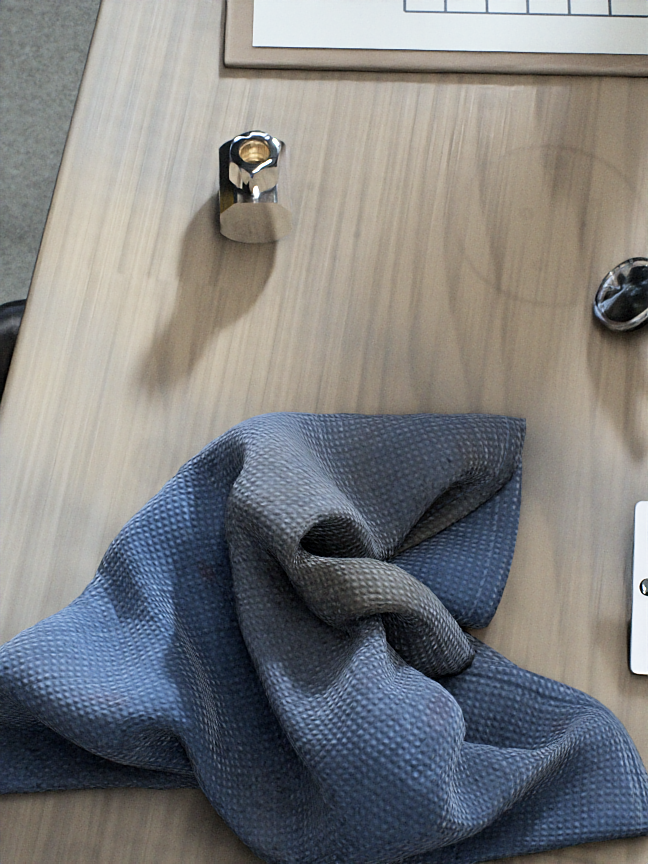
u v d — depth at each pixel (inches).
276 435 29.97
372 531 30.78
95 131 34.55
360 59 35.01
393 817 28.01
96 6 74.58
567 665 30.94
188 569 30.47
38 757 30.13
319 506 28.90
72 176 34.20
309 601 28.92
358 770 27.94
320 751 28.13
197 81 34.97
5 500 31.89
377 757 27.92
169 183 34.17
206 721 29.11
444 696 28.46
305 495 28.99
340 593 28.69
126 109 34.73
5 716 29.98
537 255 33.71
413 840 28.19
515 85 35.01
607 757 29.97
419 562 30.94
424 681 28.56
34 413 32.48
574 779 29.94
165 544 30.57
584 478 32.15
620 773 29.95
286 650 29.02
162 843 29.80
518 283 33.50
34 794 30.07
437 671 29.76
